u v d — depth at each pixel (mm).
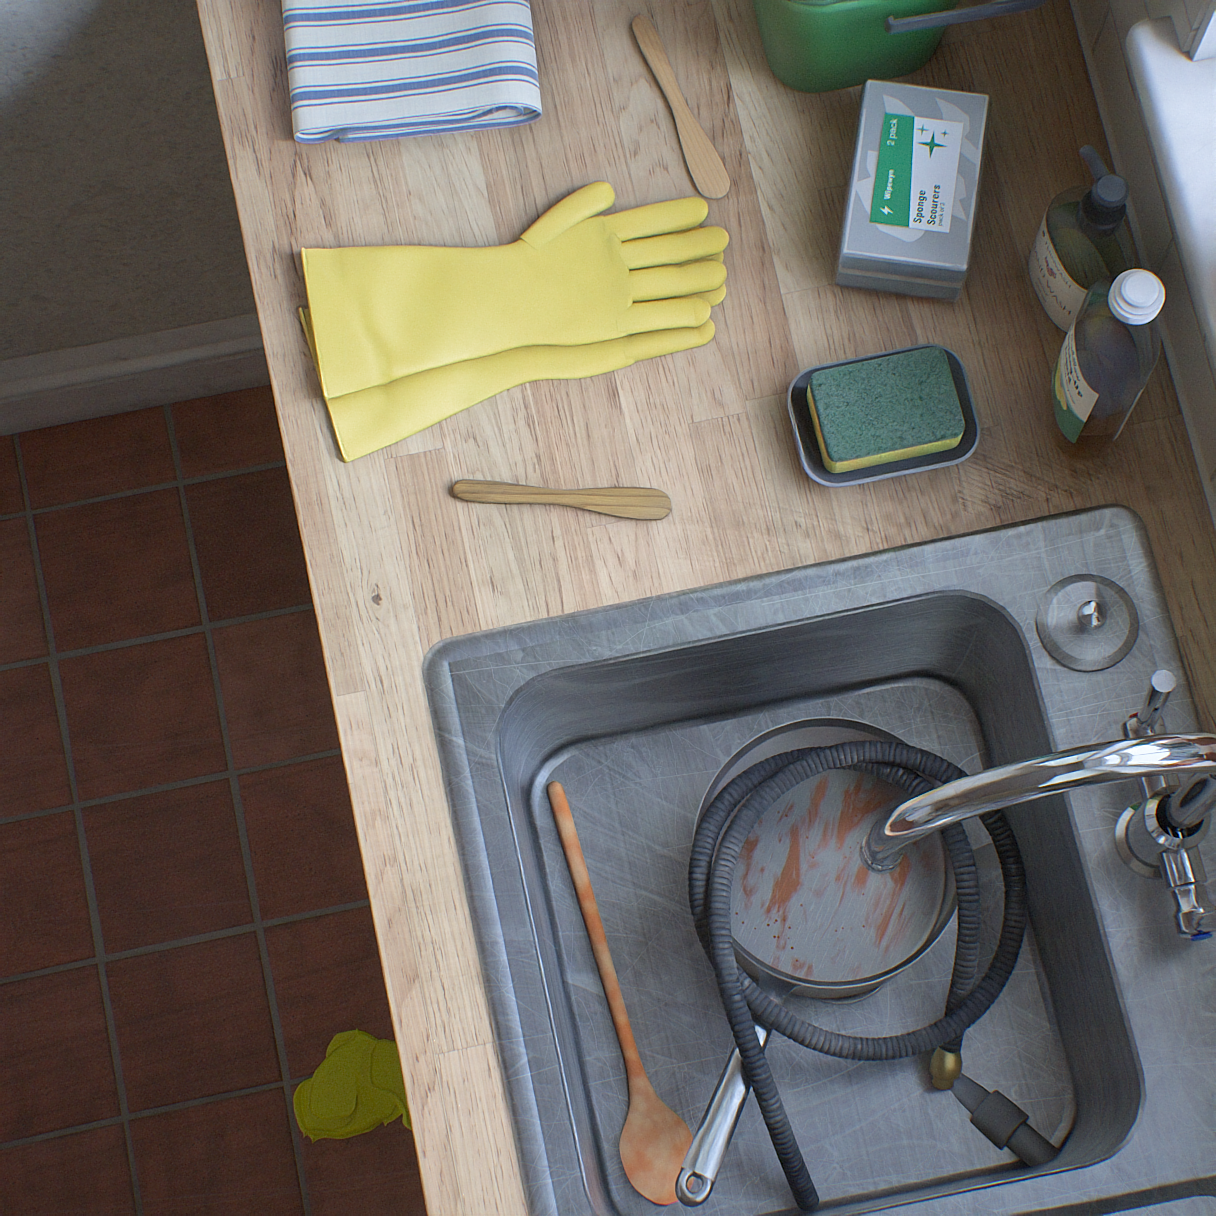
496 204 1961
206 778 2782
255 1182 2675
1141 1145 1784
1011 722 1945
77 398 2821
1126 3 1874
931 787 1924
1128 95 1911
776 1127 1877
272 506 2856
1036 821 1928
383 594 1885
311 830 2766
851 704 2038
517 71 1953
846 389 1873
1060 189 1963
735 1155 1952
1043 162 1968
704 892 1896
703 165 1963
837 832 2007
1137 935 1819
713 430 1916
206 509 2855
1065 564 1887
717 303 1939
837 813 2011
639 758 2027
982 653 1958
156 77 2258
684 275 1934
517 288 1927
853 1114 1959
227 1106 2694
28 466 2868
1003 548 1890
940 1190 1834
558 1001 1895
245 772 2784
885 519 1898
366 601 1883
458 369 1923
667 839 2011
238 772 2784
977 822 2014
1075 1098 1958
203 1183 2675
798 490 1904
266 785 2778
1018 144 1972
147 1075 2703
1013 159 1969
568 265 1932
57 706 2802
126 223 2504
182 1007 2720
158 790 2779
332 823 2768
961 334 1934
